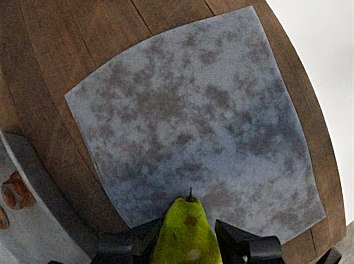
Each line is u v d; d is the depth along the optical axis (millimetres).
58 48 178
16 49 177
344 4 222
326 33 233
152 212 199
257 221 200
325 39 234
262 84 180
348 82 242
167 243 147
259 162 191
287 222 200
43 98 185
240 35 174
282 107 182
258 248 94
